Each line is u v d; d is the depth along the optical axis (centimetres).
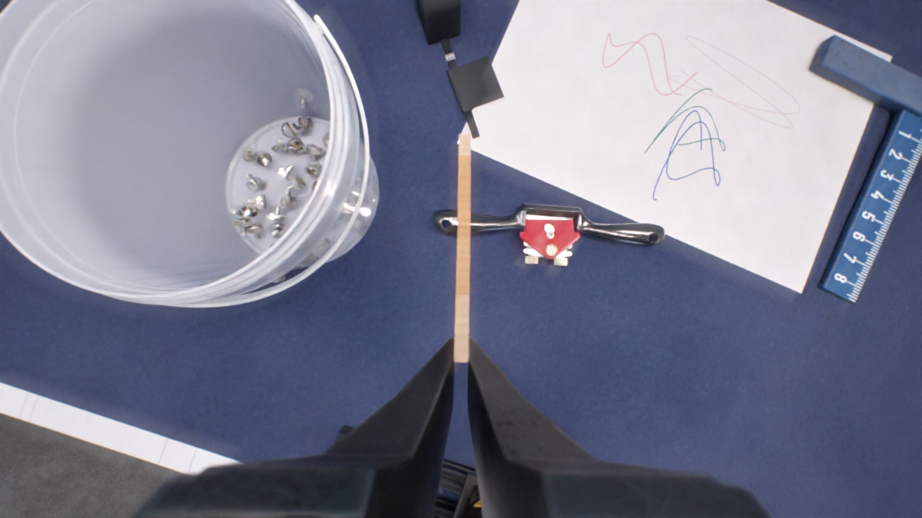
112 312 38.8
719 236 41.0
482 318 39.9
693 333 40.5
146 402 38.5
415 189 40.2
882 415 40.8
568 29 41.4
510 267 40.2
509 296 40.1
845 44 40.4
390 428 7.4
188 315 39.0
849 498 40.3
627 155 41.0
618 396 40.0
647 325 40.4
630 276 40.5
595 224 38.8
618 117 41.2
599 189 40.8
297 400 39.0
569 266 40.4
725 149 41.4
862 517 40.3
